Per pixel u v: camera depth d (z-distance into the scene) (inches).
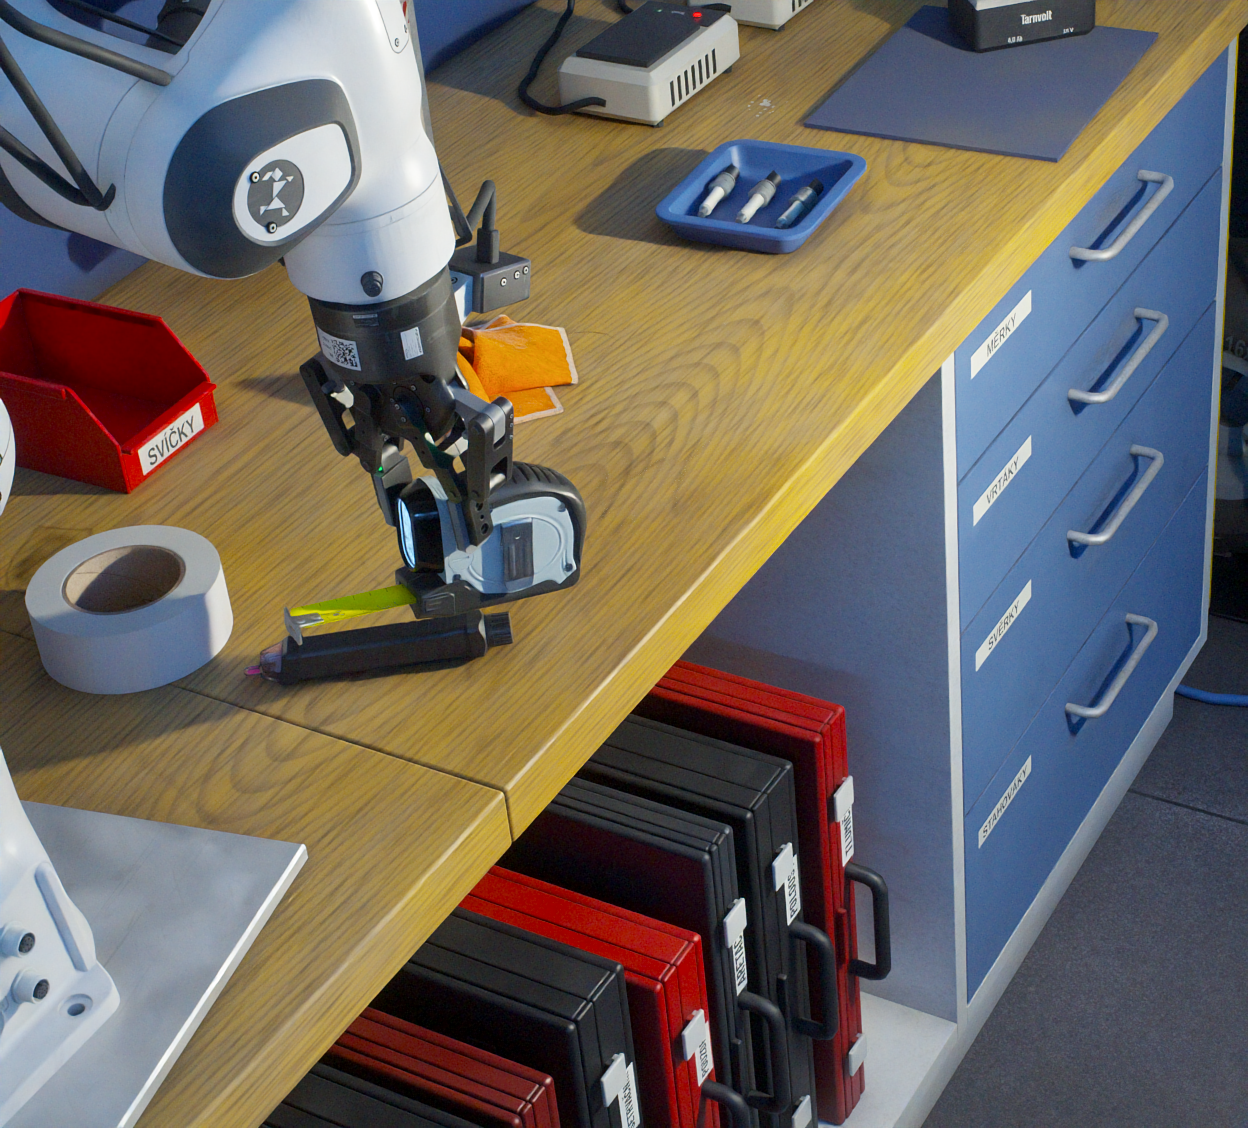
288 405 67.00
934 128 78.97
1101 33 84.60
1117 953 99.01
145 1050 46.21
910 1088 86.17
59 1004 46.86
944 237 72.92
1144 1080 93.23
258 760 54.04
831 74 83.51
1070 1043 95.06
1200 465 101.15
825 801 76.85
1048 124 78.69
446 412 50.49
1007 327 77.47
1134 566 95.86
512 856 74.67
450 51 86.45
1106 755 98.20
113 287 73.55
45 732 55.37
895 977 89.00
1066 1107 92.34
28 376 68.32
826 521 78.91
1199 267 94.80
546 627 57.57
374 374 49.55
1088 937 99.88
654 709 78.13
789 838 76.10
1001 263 72.01
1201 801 106.47
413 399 50.75
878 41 85.65
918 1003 89.13
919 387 68.48
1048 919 100.91
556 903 72.09
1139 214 82.86
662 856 71.16
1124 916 100.78
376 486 53.49
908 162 77.37
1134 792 107.24
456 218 49.81
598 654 56.55
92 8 45.07
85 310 66.44
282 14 44.29
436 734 54.43
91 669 56.06
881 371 66.56
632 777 74.88
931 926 86.61
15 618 59.24
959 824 83.98
